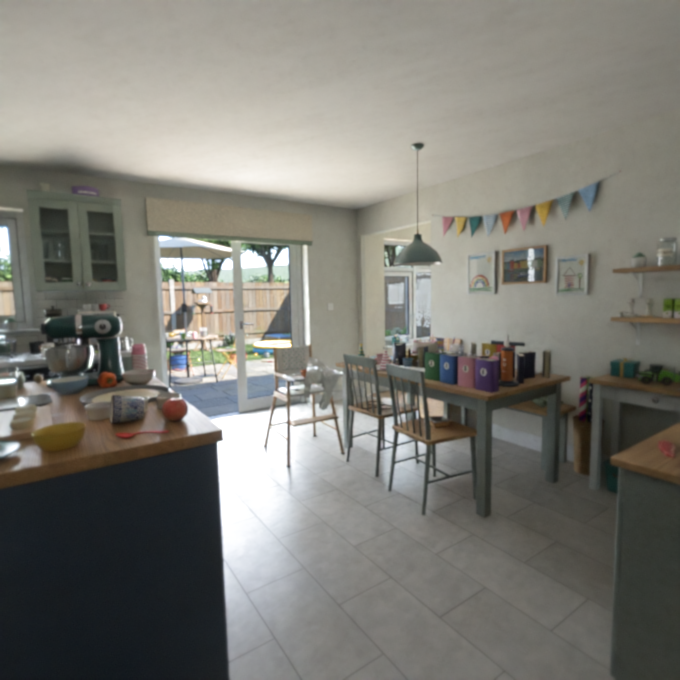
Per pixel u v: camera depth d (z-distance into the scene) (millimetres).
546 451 2894
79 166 3413
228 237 4372
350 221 5272
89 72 2020
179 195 4102
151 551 1218
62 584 1097
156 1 1551
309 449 3613
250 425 4334
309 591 1866
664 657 1189
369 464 3264
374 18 1671
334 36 1781
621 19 1709
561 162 3160
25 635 1059
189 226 4140
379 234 5550
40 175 3476
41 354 3160
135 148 3037
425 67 2038
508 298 3615
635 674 1256
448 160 3456
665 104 2499
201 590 1311
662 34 1815
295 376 3272
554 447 2845
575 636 1592
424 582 1909
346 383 3553
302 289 5111
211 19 1657
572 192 3094
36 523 1056
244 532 2349
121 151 3092
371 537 2274
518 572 1964
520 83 2213
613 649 1305
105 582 1155
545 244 3309
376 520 2446
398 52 1908
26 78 2063
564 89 2288
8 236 3495
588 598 1788
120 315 3874
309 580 1939
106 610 1161
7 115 2463
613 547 2141
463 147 3158
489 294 3771
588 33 1797
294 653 1542
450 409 4042
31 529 1050
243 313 4752
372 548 2175
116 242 3541
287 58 1937
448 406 3843
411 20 1688
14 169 3378
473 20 1696
